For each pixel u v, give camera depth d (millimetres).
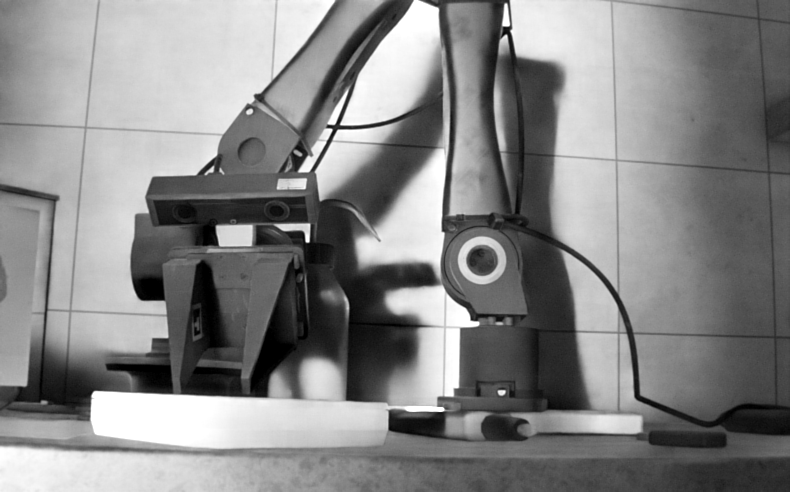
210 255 667
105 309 961
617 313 1033
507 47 1065
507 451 413
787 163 1091
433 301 1008
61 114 986
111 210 978
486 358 713
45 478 345
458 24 760
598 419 618
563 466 371
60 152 980
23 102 983
